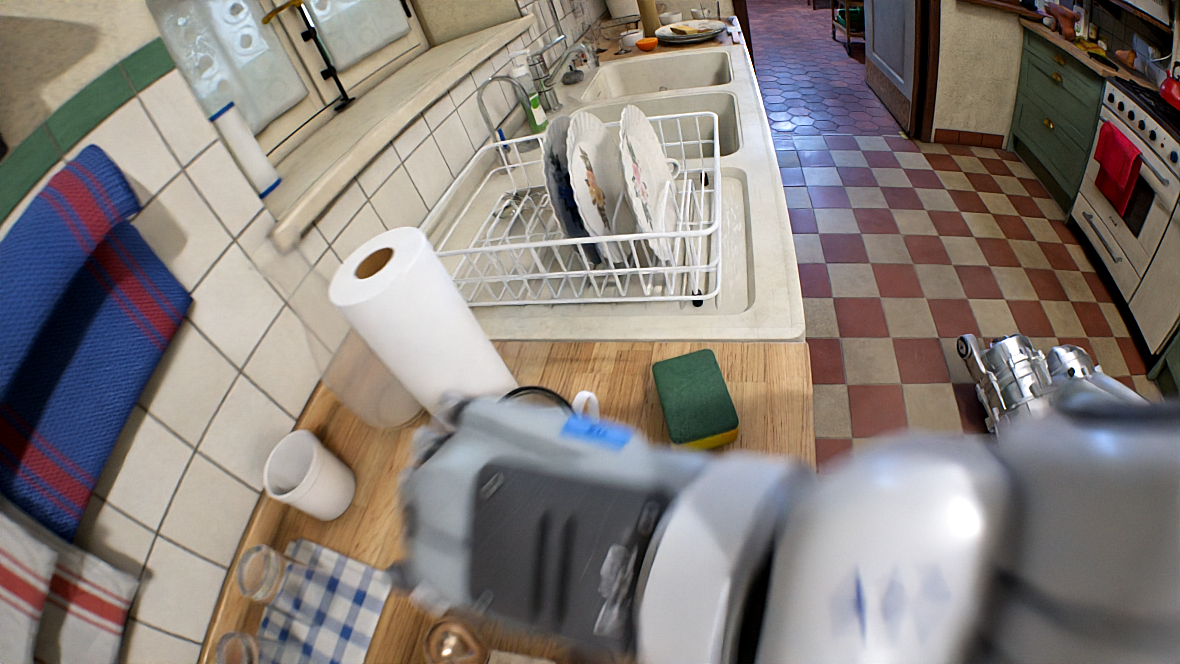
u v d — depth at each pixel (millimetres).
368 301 331
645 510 69
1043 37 1128
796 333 468
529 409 94
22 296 149
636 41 1317
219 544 388
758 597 50
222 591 376
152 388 332
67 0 140
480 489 83
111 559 248
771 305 505
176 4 435
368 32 923
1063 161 1307
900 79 2070
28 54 123
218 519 394
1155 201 663
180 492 351
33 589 117
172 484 343
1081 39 884
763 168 693
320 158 639
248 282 457
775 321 489
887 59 2197
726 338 493
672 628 52
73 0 148
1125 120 729
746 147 750
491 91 974
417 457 102
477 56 868
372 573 406
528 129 1068
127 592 238
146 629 261
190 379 379
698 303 547
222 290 421
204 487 383
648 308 577
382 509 462
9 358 137
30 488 162
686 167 750
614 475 78
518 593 74
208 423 399
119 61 241
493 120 991
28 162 166
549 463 84
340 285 357
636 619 63
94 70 214
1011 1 1219
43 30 129
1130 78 680
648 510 69
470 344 420
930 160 1968
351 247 622
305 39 759
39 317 167
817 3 4872
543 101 1082
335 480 455
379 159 663
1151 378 784
